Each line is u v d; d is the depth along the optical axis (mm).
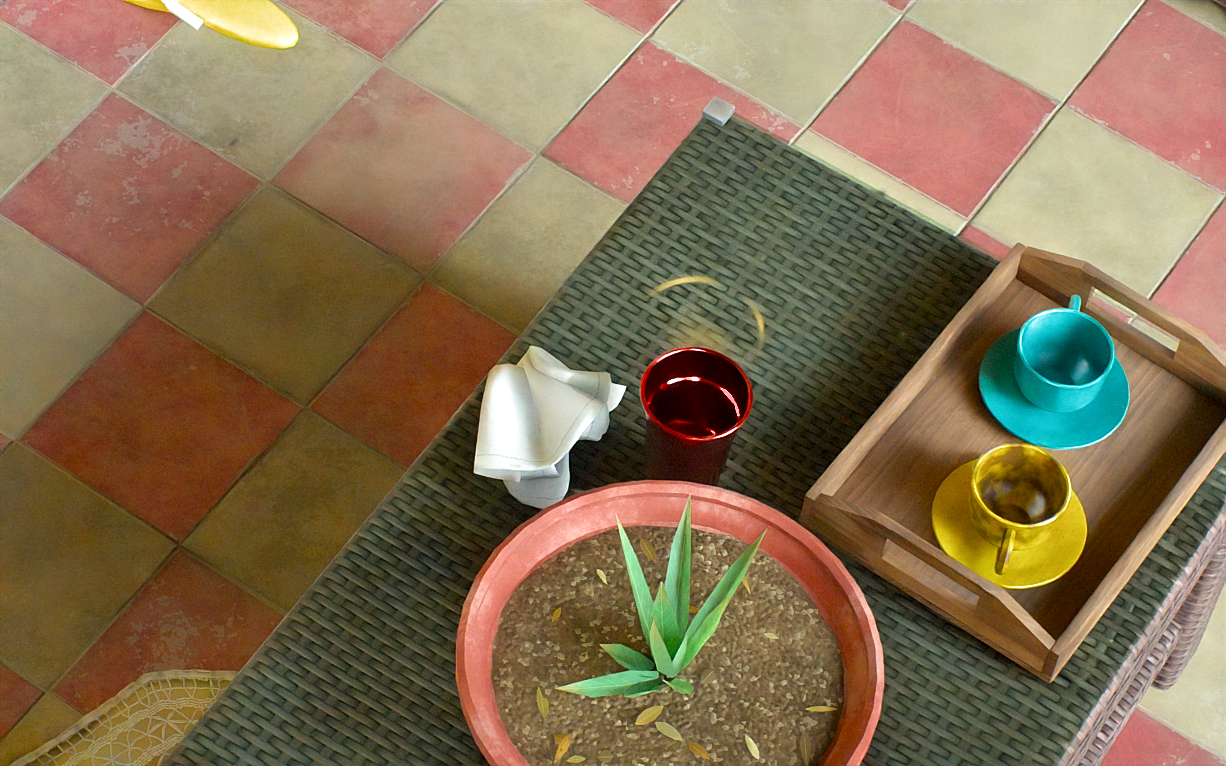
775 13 3910
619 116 3808
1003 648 2985
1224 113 3884
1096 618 3003
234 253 3663
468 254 3687
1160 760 3412
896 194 3780
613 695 2856
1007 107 3862
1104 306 3718
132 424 3533
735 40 3883
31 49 3795
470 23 3865
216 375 3575
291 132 3759
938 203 3779
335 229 3691
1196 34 3947
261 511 3488
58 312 3603
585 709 2848
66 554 3441
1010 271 3178
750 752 2836
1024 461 3034
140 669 3375
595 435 3034
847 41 3896
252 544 3466
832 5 3924
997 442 3104
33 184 3692
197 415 3546
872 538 2993
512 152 3768
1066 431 3109
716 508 2955
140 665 3378
